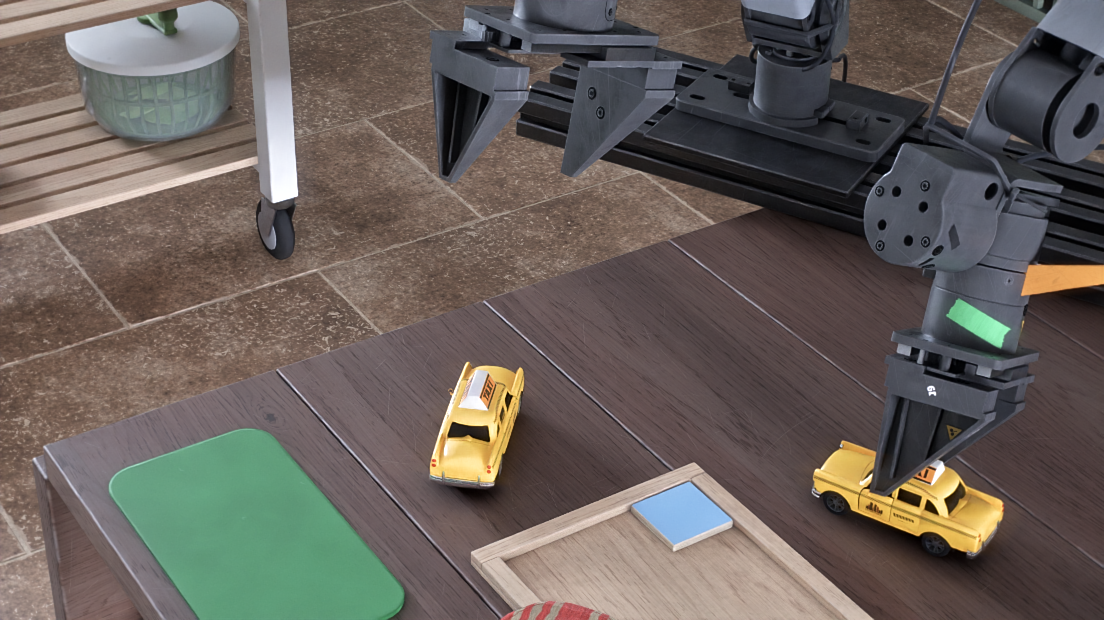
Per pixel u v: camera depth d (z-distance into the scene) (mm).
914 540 1252
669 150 1636
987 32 3703
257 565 1214
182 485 1281
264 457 1308
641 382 1397
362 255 2965
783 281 1518
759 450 1331
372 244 2992
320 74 3492
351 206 3090
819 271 1532
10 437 2555
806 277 1524
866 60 3587
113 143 2876
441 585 1206
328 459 1313
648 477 1303
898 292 1508
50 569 1414
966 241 1153
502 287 2894
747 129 1636
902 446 1228
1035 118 1173
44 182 2772
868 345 1444
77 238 2990
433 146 3268
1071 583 1219
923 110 1674
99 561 1408
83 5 2640
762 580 1210
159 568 1214
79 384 2660
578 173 1240
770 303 1490
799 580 1206
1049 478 1311
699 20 3724
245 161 2845
